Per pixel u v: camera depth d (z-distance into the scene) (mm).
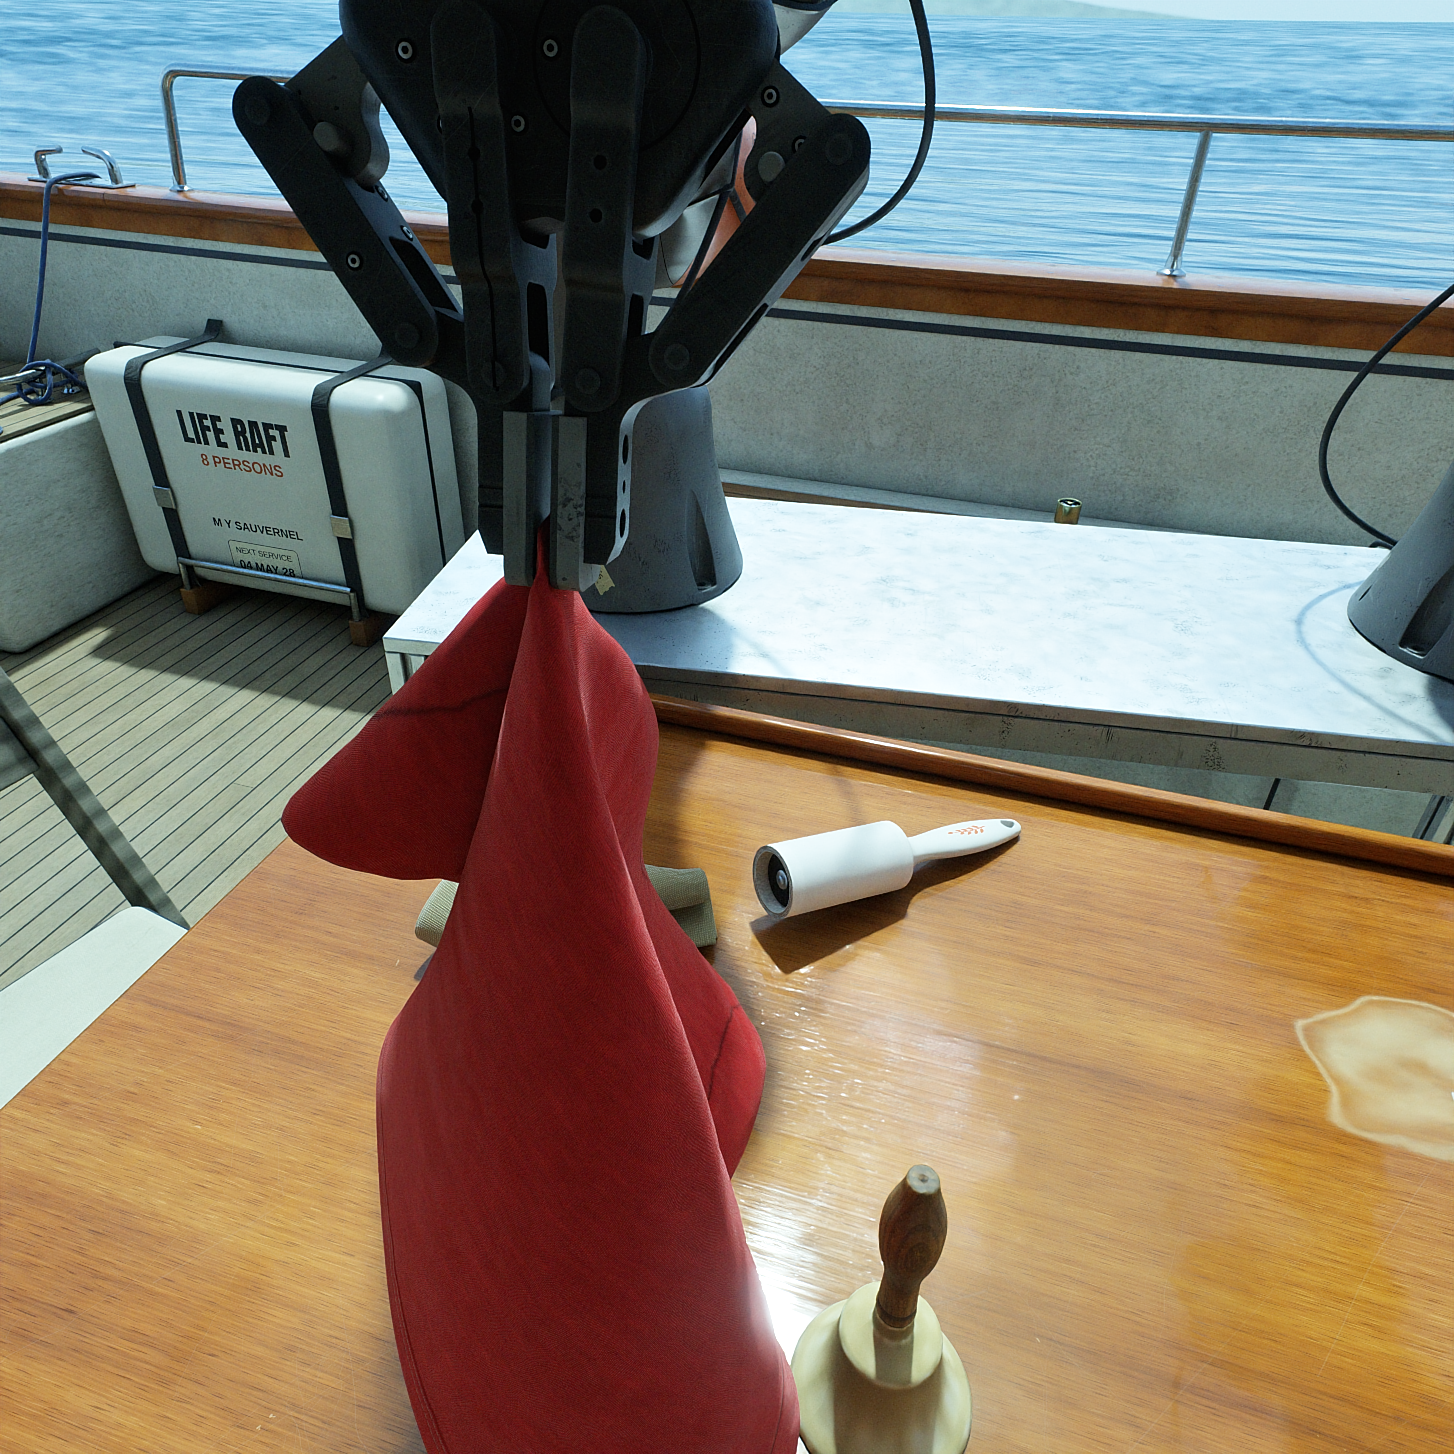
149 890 1110
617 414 223
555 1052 268
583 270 205
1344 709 926
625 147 197
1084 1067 636
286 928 715
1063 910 748
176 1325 502
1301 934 735
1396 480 1940
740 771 876
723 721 909
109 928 1029
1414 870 795
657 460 994
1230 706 925
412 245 229
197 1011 655
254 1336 498
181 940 705
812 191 201
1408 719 915
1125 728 926
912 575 1129
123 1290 515
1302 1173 582
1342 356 1862
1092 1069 635
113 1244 533
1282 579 1141
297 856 775
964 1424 468
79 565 2520
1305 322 1848
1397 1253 547
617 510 230
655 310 2181
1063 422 2057
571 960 256
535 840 251
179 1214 547
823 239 221
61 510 2447
